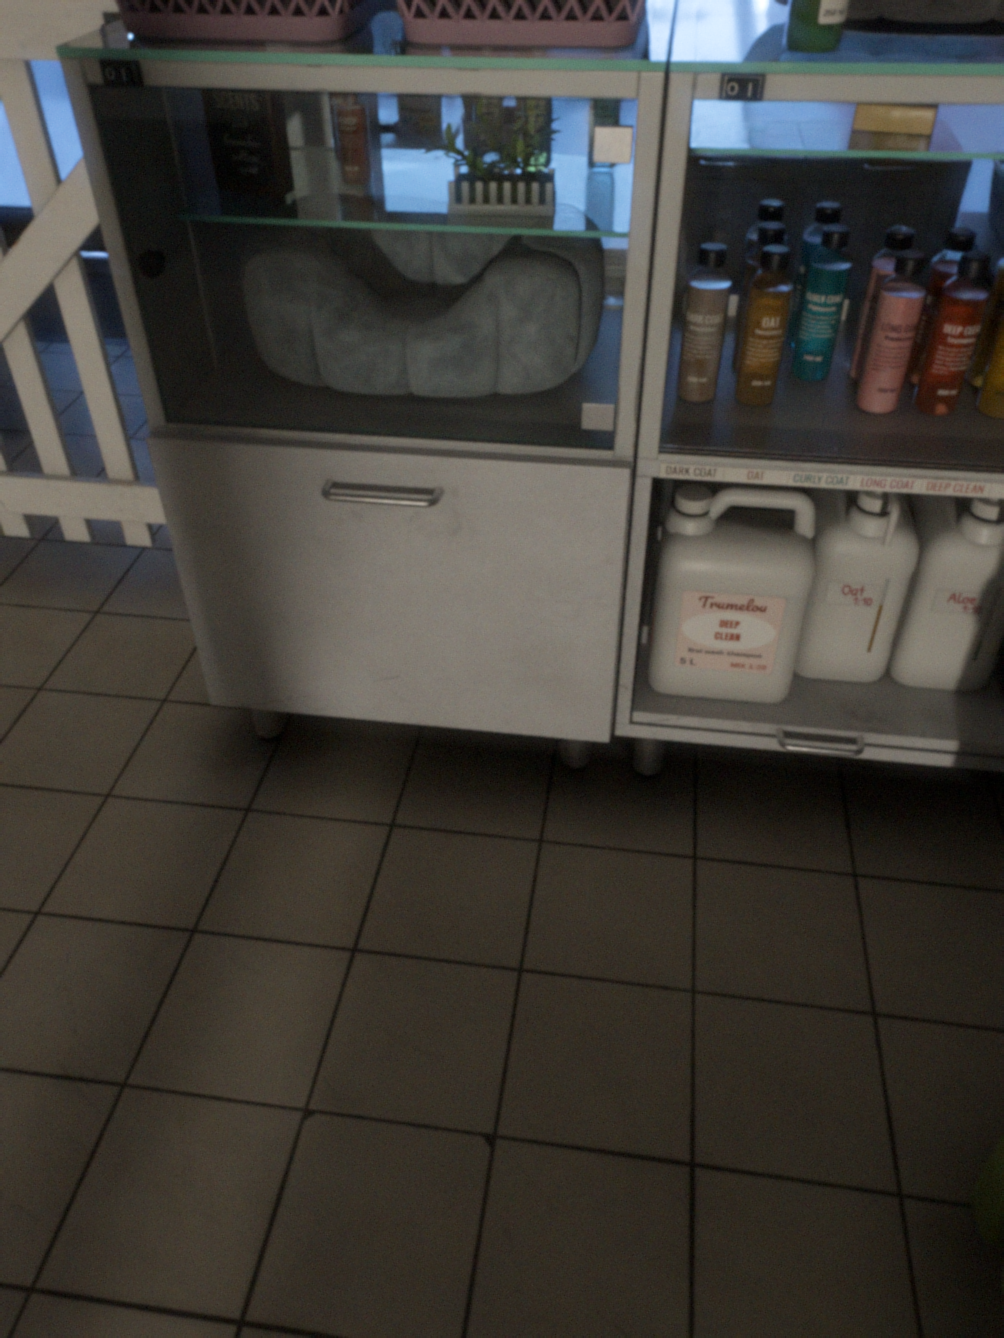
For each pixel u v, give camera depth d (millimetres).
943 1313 992
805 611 1323
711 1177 1087
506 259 1202
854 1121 1131
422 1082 1169
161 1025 1226
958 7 931
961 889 1366
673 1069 1178
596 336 1284
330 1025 1223
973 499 1281
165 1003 1248
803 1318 989
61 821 1470
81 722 1625
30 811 1485
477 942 1309
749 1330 981
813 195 2410
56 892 1375
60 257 1545
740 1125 1129
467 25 965
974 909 1341
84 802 1497
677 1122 1132
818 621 1386
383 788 1512
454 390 1227
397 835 1443
